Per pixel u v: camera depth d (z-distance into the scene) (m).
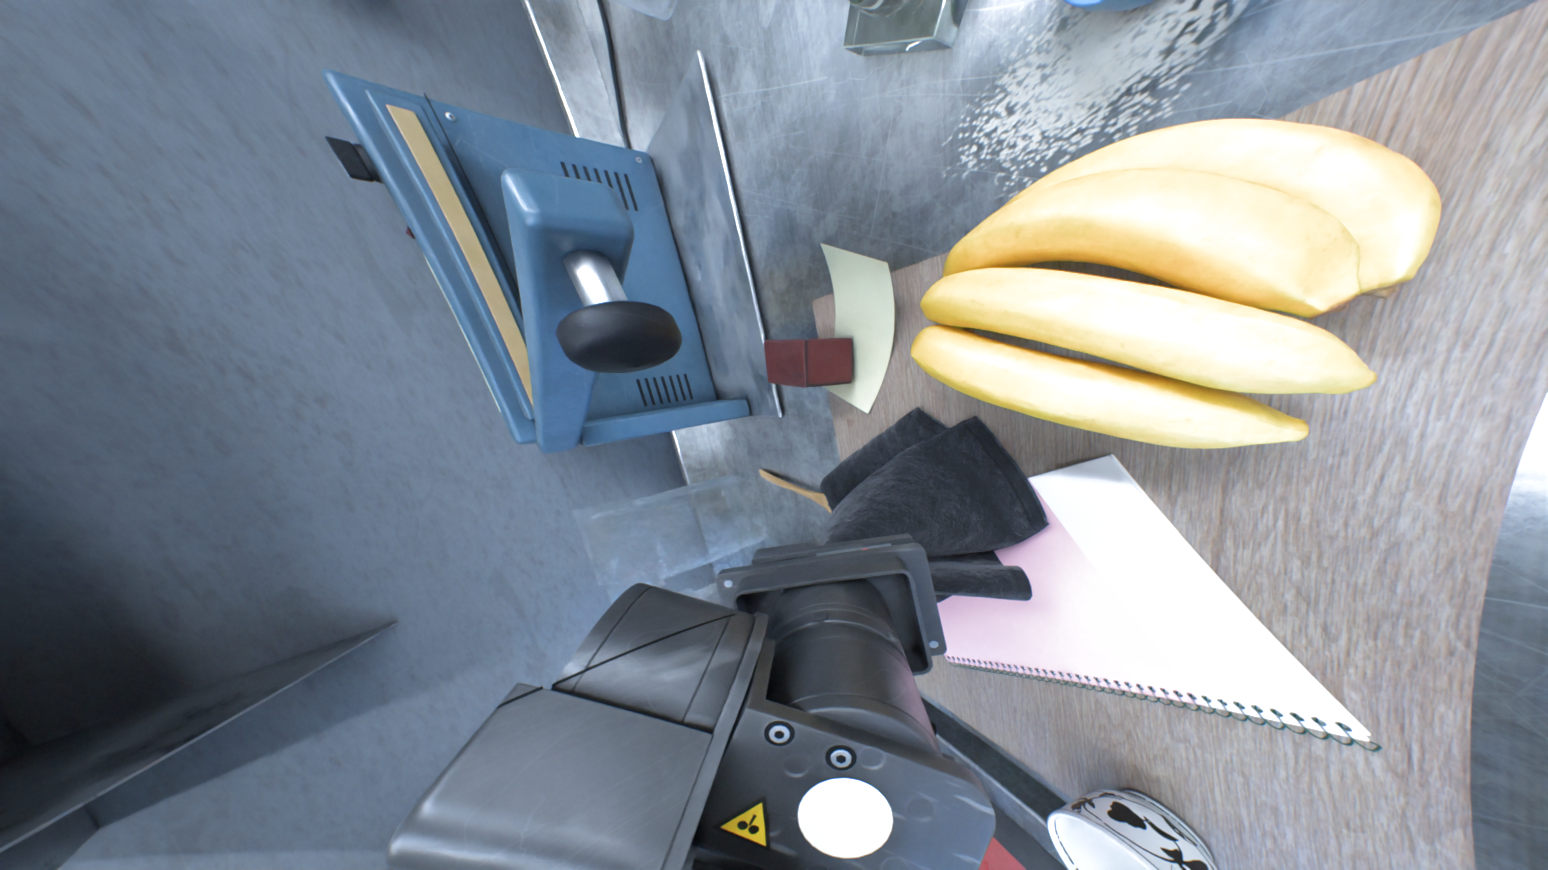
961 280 0.210
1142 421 0.184
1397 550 0.196
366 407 0.538
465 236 0.422
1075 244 0.183
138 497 0.473
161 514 0.481
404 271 0.543
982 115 0.259
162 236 0.465
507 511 0.628
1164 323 0.160
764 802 0.113
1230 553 0.234
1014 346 0.209
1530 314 0.164
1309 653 0.228
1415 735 0.217
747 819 0.114
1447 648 0.199
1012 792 0.438
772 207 0.422
